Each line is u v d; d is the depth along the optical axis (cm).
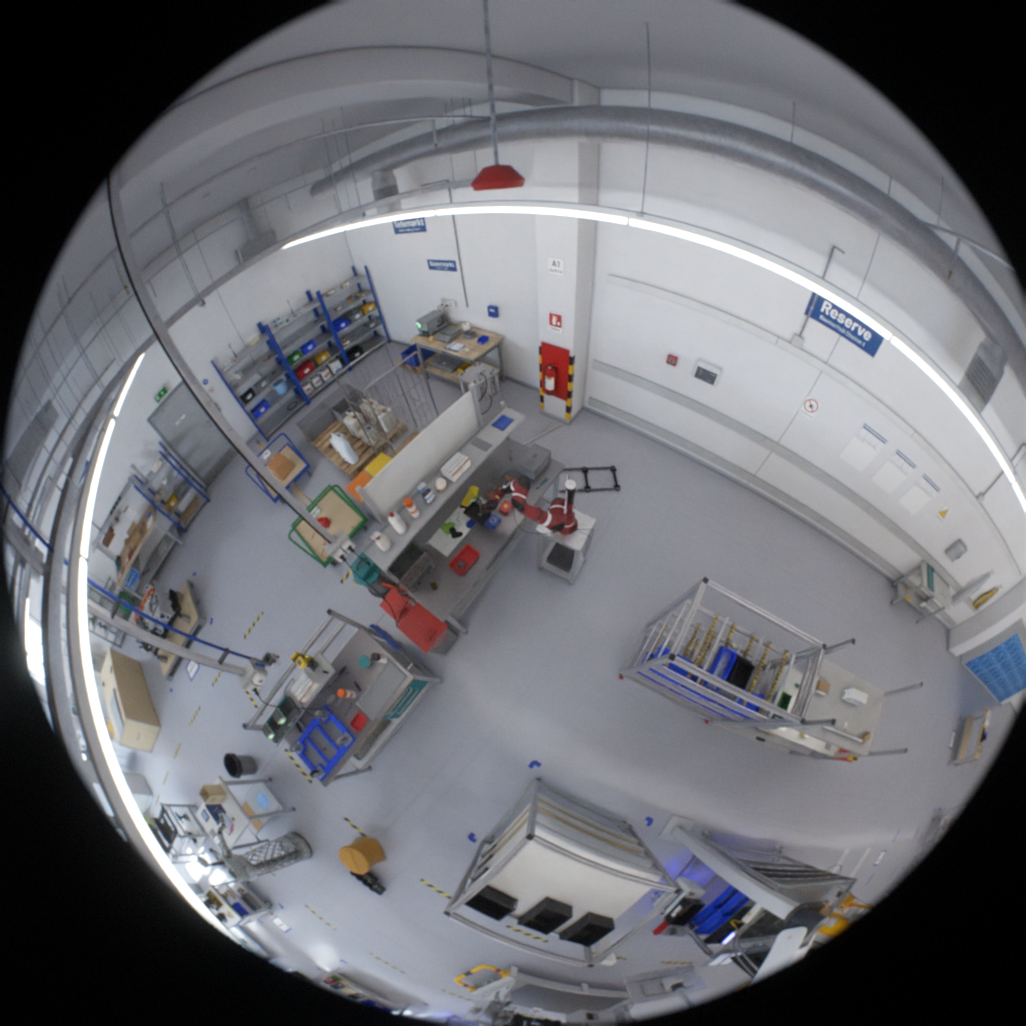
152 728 166.6
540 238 281.5
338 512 387.5
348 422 450.3
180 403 343.6
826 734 129.6
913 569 255.8
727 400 343.6
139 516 312.6
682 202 206.2
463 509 305.2
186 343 306.2
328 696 197.2
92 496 41.8
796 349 239.8
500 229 334.6
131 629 58.9
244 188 181.6
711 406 364.5
